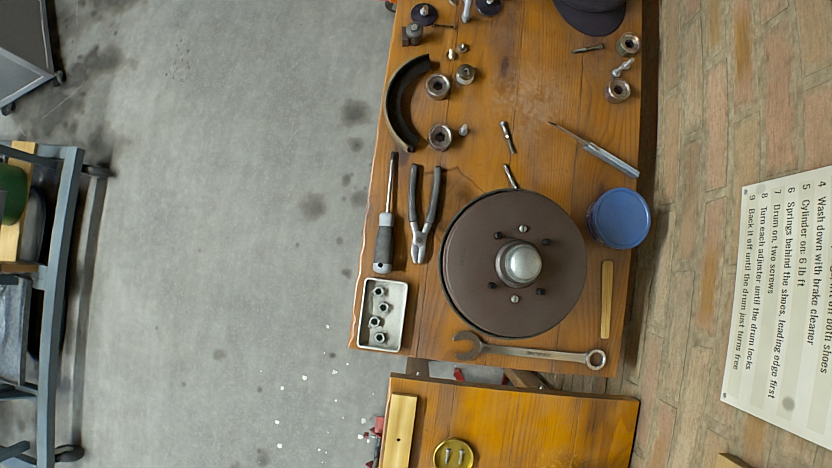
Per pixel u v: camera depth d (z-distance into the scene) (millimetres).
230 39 1735
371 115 1714
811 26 468
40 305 1649
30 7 1556
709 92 708
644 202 772
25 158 1328
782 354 473
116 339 1643
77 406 1620
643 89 980
